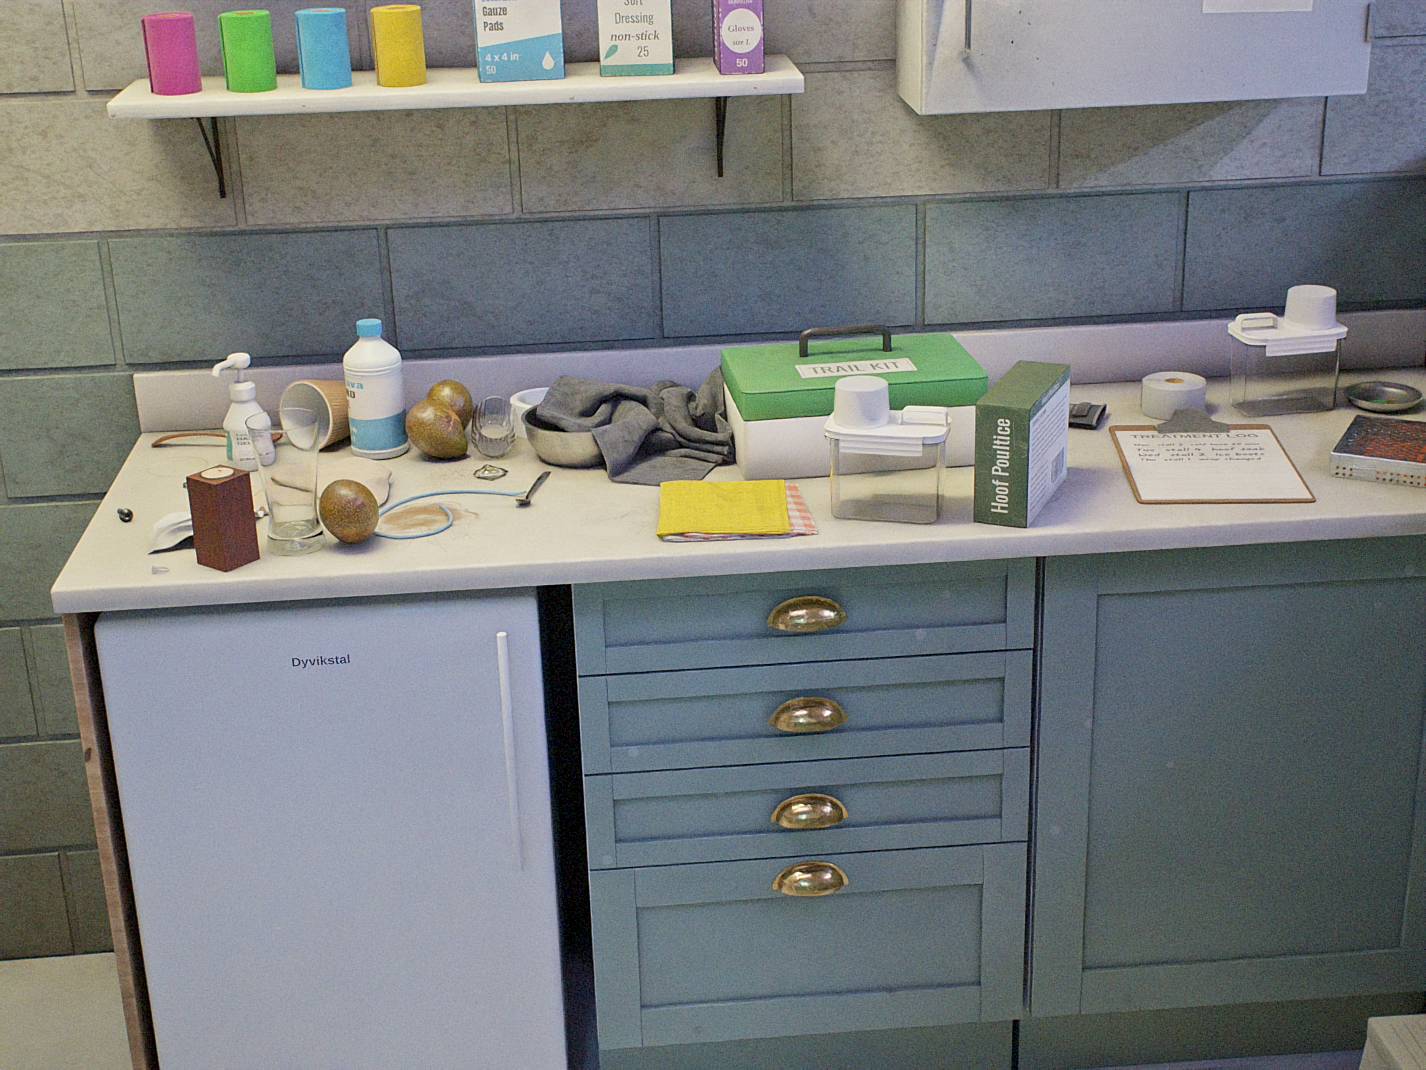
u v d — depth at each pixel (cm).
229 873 265.0
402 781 262.3
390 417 286.1
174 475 284.2
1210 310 312.1
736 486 269.0
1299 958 285.9
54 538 309.3
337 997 273.2
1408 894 283.5
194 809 261.2
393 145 292.3
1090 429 291.8
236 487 248.1
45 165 289.2
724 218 300.1
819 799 269.6
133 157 289.8
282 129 290.2
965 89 274.4
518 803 260.6
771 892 274.9
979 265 306.0
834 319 307.1
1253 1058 299.2
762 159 297.4
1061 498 265.8
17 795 324.3
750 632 261.5
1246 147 303.0
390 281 299.7
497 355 304.0
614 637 260.1
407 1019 275.3
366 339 283.9
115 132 288.4
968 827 273.8
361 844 265.1
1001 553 255.1
